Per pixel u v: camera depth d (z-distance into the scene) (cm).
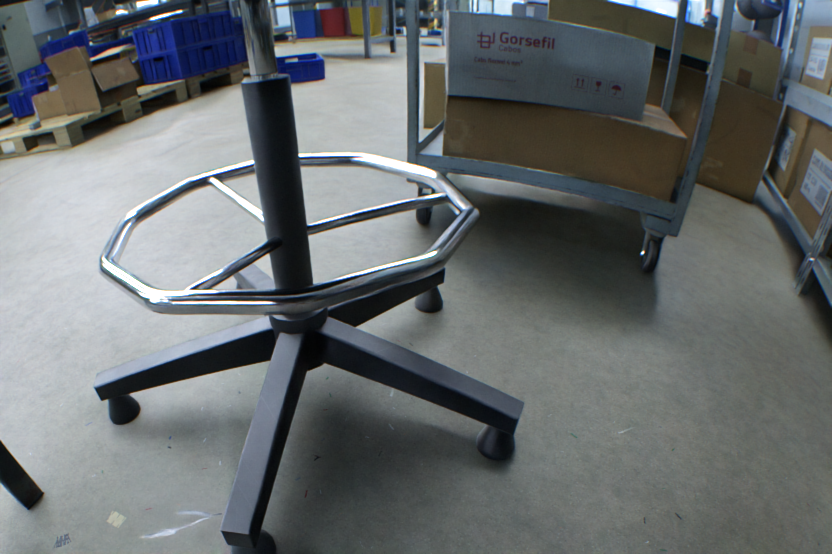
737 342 72.5
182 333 83.3
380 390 69.7
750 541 49.2
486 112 79.0
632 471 57.4
